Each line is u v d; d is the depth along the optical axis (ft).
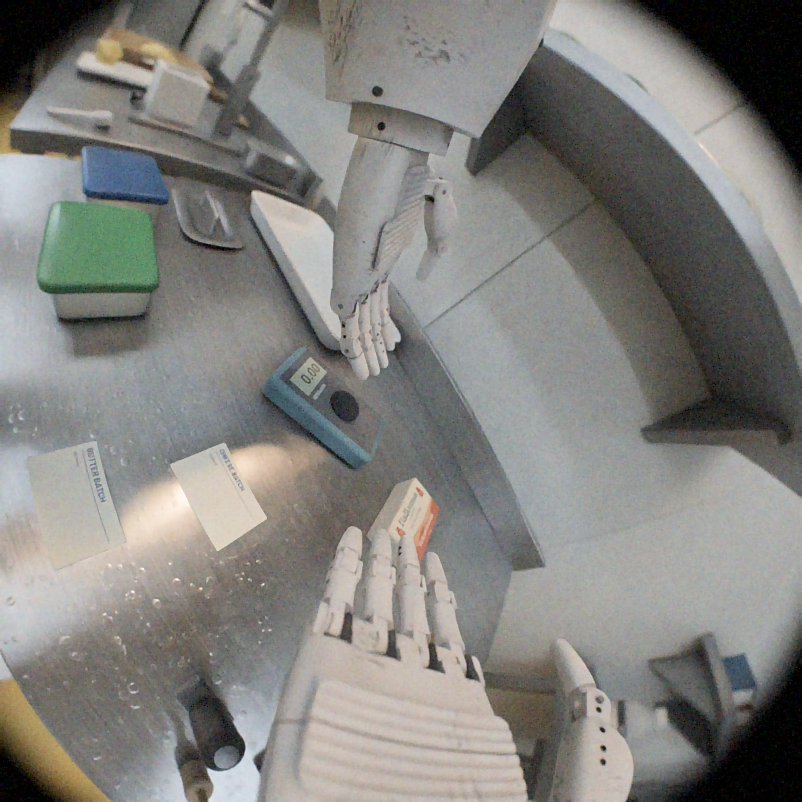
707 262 0.508
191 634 0.469
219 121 1.412
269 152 1.583
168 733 0.310
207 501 0.648
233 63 2.151
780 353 0.339
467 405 1.611
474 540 1.477
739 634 0.729
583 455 1.409
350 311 0.513
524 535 1.550
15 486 0.328
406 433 1.469
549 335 1.376
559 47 0.375
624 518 1.298
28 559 0.299
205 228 1.067
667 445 1.074
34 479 0.363
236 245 1.147
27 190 0.443
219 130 1.436
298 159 1.800
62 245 0.424
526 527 1.531
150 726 0.297
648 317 1.007
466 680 0.237
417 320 1.686
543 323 1.378
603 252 1.055
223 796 0.276
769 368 0.406
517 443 1.663
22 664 0.197
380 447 1.264
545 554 1.691
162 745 0.286
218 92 1.961
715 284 0.523
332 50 0.186
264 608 0.617
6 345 0.376
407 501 1.029
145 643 0.393
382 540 0.496
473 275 1.543
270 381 0.873
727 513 0.857
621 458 1.263
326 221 1.828
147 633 0.407
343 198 0.350
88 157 0.526
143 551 0.488
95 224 0.511
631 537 1.279
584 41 0.558
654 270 0.880
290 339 1.165
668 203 0.524
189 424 0.706
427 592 0.434
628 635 1.326
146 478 0.564
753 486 0.740
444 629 0.337
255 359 0.981
